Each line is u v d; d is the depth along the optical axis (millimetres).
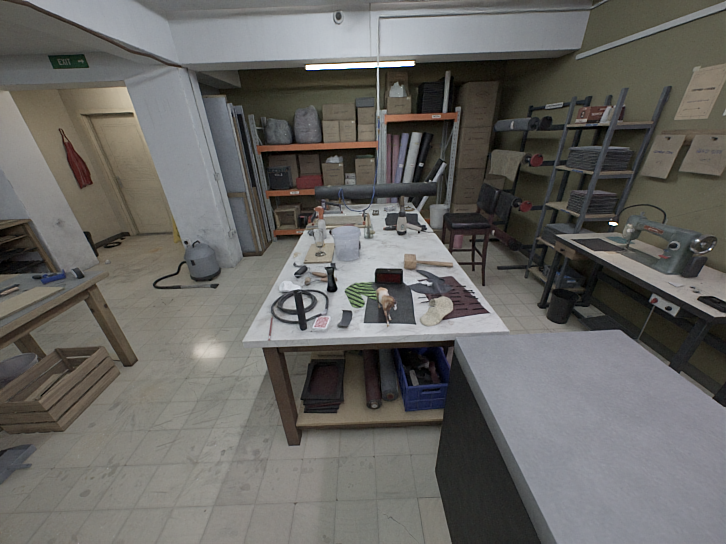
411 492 1347
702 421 697
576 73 2781
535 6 2567
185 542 1208
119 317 2783
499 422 713
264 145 4086
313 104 4258
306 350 1252
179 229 3490
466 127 3835
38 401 1567
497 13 2585
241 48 2670
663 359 2048
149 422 1731
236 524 1259
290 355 2218
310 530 1231
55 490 1408
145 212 5087
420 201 4461
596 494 567
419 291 1446
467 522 969
